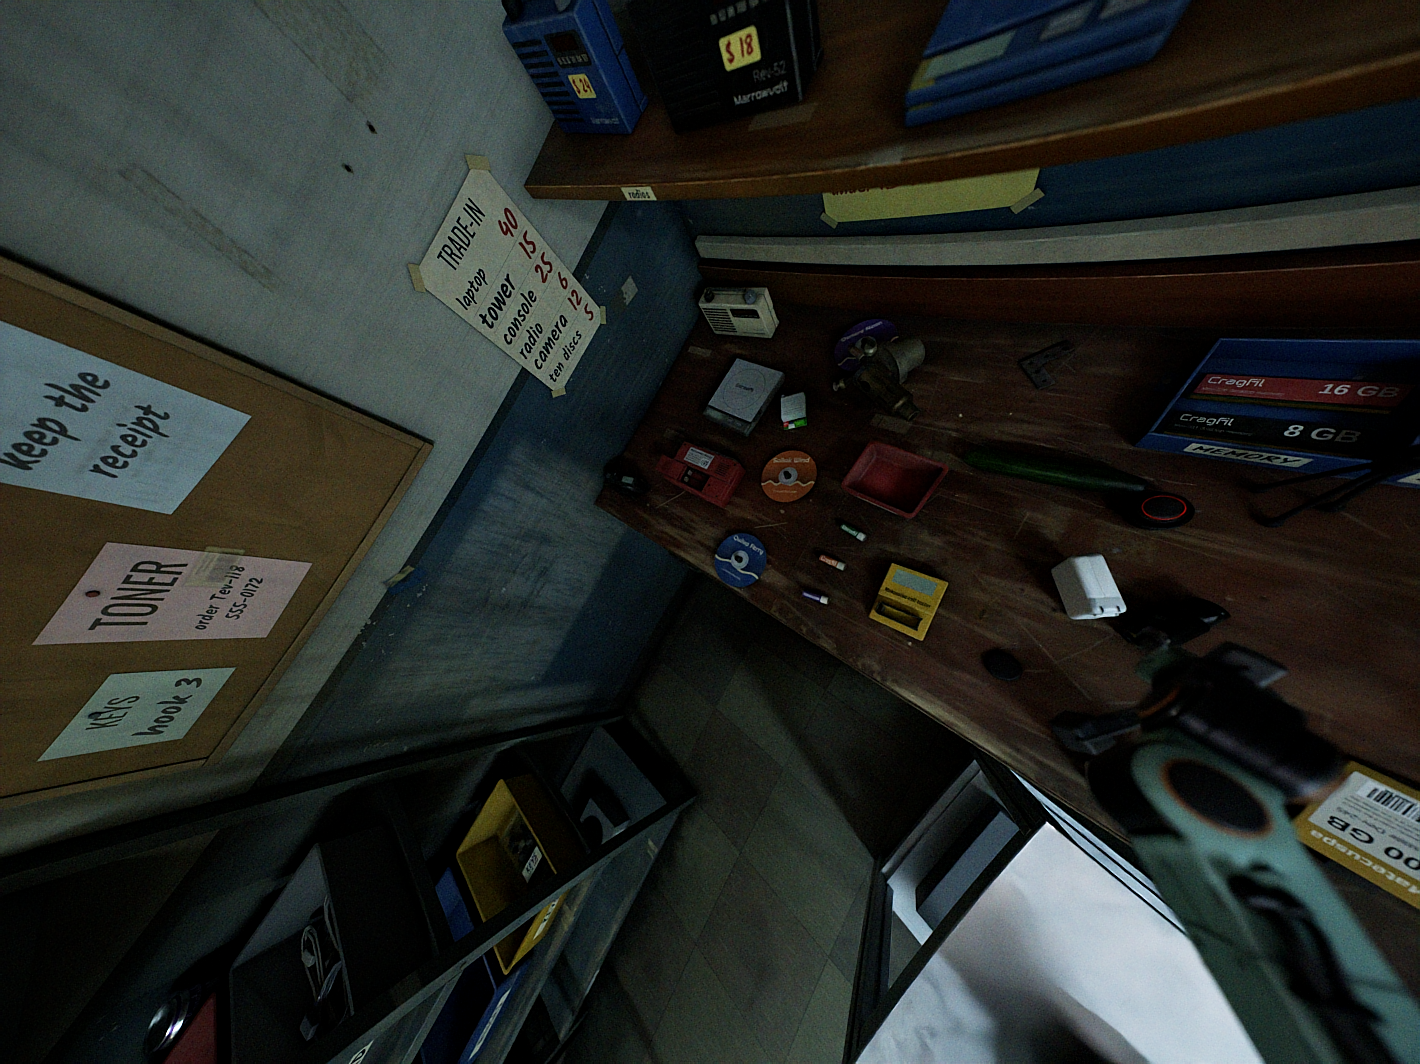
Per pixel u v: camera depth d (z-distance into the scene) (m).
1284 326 0.608
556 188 0.657
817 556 0.791
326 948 0.894
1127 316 0.666
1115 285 0.635
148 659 0.644
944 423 0.753
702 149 0.505
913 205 0.679
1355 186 0.503
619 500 1.084
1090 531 0.624
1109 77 0.309
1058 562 0.629
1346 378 0.572
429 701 1.019
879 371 0.760
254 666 0.728
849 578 0.752
